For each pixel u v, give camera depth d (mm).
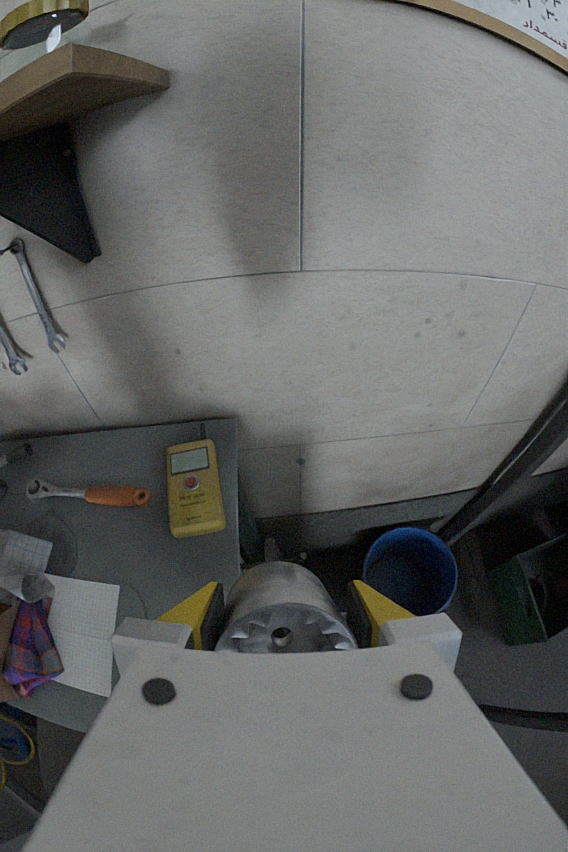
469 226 269
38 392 364
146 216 232
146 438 420
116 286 279
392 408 491
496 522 1151
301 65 149
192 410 439
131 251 254
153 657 52
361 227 269
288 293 319
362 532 934
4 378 331
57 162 157
